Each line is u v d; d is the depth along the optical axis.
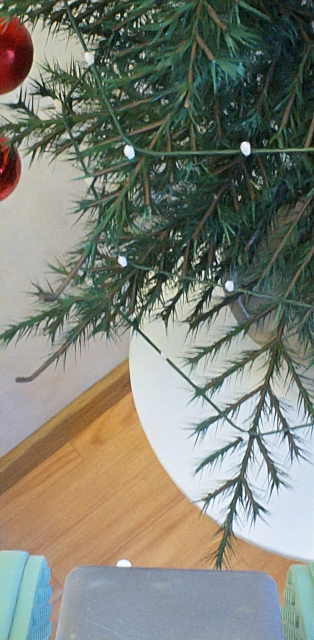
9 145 0.818
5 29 0.746
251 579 0.201
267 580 0.202
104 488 1.498
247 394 0.824
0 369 1.356
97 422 1.531
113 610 0.191
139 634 0.185
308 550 0.990
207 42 0.536
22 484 1.522
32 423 1.476
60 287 0.638
